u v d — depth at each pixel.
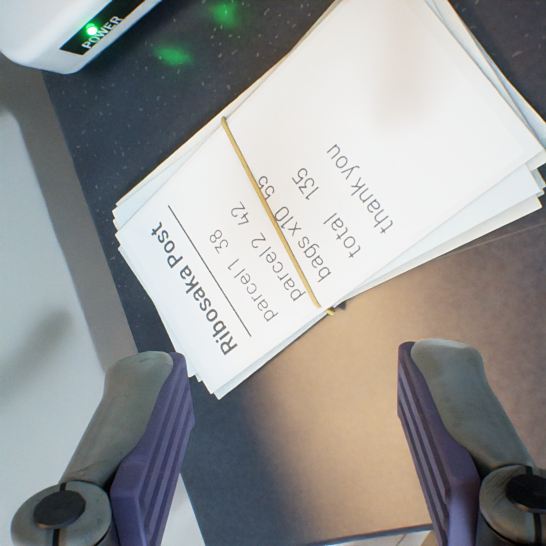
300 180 0.213
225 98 0.236
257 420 0.243
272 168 0.218
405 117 0.193
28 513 0.080
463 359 0.105
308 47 0.207
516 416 0.195
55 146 0.351
